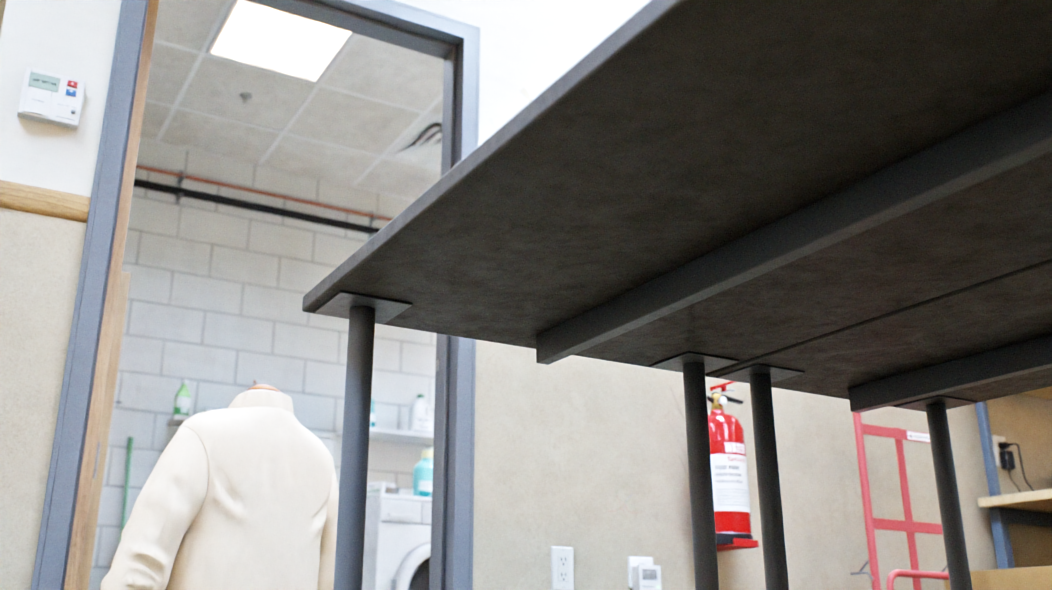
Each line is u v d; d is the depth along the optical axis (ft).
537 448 9.340
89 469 7.862
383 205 21.639
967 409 12.440
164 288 18.859
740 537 9.453
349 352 4.759
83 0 8.497
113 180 8.131
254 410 7.780
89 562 15.253
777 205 3.723
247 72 17.164
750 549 10.186
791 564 10.384
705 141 3.258
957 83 2.911
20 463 7.247
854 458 11.262
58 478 7.301
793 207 3.739
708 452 5.560
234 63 16.888
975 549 11.772
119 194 8.282
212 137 19.380
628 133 3.211
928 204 3.703
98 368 8.110
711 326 5.129
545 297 4.725
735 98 3.001
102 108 8.302
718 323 5.081
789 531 10.501
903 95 2.977
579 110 3.076
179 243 19.250
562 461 9.428
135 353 18.261
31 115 7.926
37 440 7.344
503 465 9.118
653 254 4.197
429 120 20.039
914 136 3.214
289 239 20.362
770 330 5.185
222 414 7.590
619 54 2.785
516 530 8.989
